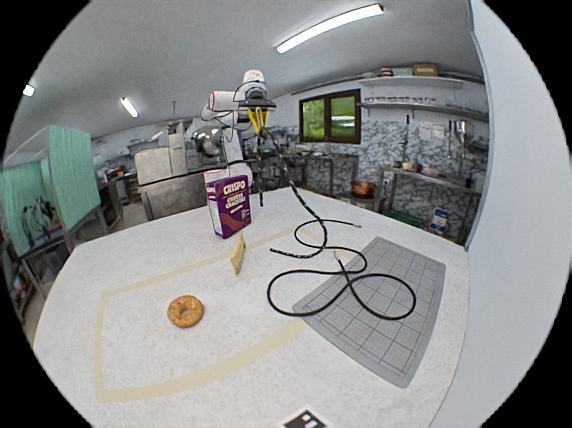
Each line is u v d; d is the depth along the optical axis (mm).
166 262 442
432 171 1137
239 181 597
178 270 416
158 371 142
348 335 248
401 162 1687
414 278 356
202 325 266
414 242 522
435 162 1447
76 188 780
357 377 166
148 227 664
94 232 1471
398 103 1399
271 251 525
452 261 380
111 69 589
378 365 175
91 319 158
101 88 759
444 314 224
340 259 476
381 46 951
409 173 1262
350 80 1908
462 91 795
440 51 575
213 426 79
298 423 101
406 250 479
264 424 98
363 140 2179
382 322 260
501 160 186
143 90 1467
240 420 100
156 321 245
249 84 447
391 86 1521
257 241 580
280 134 3487
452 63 630
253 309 320
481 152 892
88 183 1044
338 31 877
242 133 5075
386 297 319
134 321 222
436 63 805
